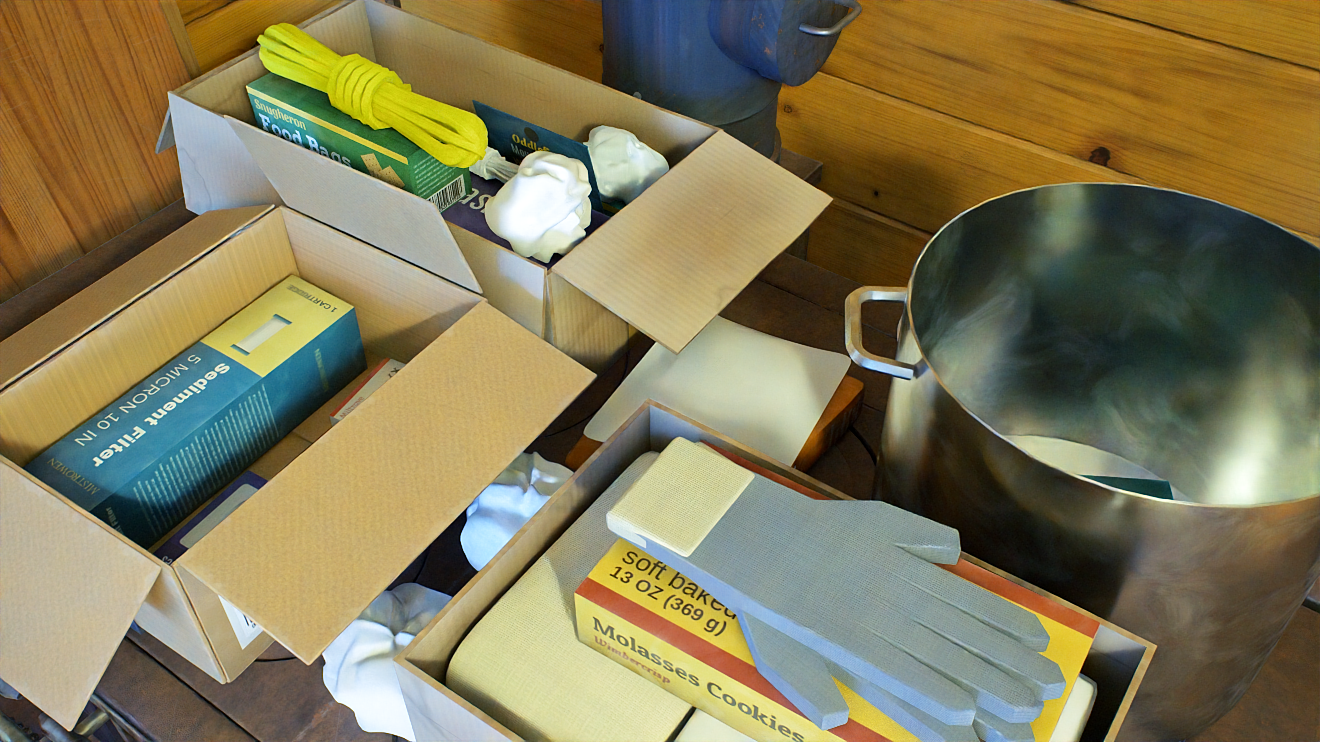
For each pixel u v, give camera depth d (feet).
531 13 5.893
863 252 5.496
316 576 2.383
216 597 2.507
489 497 2.675
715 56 3.457
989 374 3.000
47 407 2.833
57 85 4.719
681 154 3.522
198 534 2.858
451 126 3.078
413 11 6.425
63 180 4.845
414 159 3.103
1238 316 2.668
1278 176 4.158
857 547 1.936
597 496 2.413
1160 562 2.074
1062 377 3.019
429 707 2.050
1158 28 4.138
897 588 1.878
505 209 2.980
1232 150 4.201
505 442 2.660
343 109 3.160
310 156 2.816
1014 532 2.179
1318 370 2.519
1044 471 2.047
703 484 2.030
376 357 3.405
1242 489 2.833
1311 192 4.123
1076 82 4.398
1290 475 2.653
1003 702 1.735
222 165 3.529
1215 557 2.054
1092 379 2.999
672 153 3.543
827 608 1.852
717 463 2.064
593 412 3.282
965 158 4.873
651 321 2.875
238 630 2.612
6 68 4.548
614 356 3.398
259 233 3.188
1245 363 2.705
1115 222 2.679
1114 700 2.148
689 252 3.040
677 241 3.057
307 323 3.154
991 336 2.901
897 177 5.134
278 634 2.295
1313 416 2.552
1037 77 4.478
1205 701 2.431
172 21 5.162
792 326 3.516
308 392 3.192
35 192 4.769
